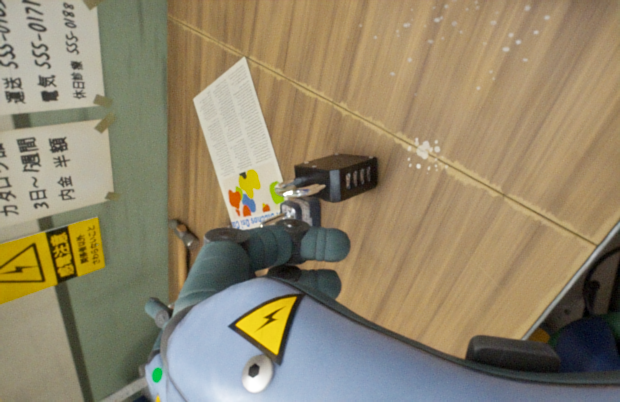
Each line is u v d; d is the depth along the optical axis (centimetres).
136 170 64.1
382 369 5.6
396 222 34.5
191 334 7.6
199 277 10.3
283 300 7.0
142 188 66.9
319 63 35.9
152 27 53.6
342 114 35.6
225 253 11.7
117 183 62.9
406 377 5.5
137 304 81.5
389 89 31.3
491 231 28.3
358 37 32.1
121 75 54.2
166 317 34.7
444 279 32.4
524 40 23.4
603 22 20.5
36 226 57.1
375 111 32.9
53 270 62.6
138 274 77.1
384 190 34.5
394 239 35.1
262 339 6.4
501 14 24.0
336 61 34.4
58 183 55.8
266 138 44.7
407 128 31.1
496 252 28.4
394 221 34.6
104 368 84.9
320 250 14.7
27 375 70.7
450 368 5.7
